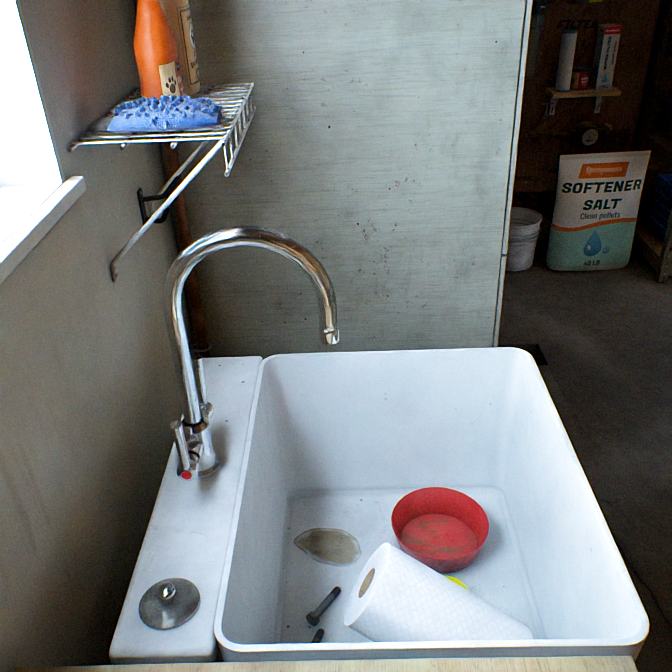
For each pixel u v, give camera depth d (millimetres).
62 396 856
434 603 929
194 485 955
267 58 1244
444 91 1271
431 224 1406
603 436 2351
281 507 1276
